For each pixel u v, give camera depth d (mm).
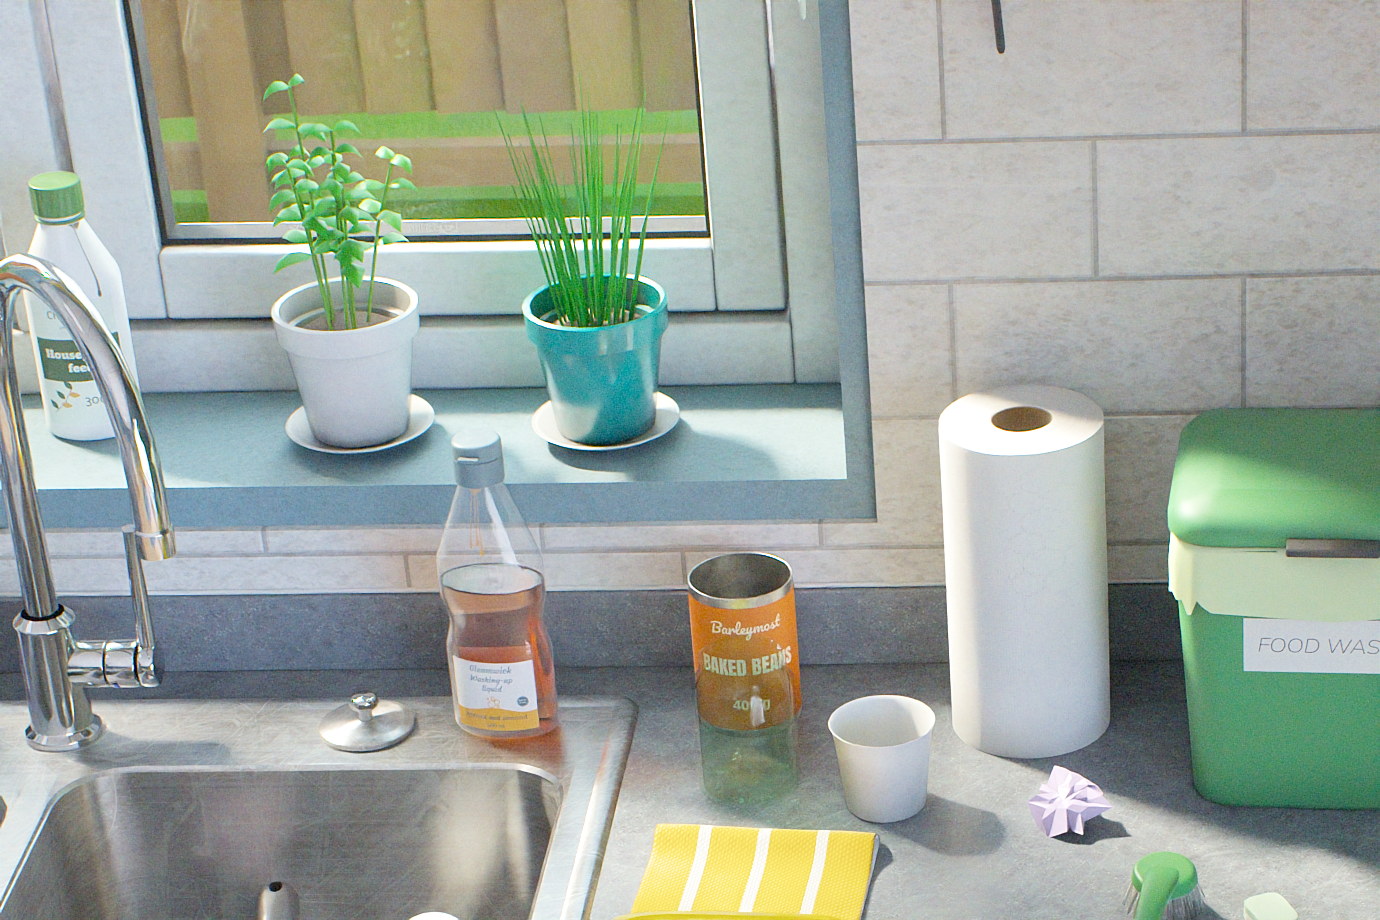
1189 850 2567
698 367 2888
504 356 2892
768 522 2767
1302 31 2559
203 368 2911
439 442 2832
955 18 2567
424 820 2725
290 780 2717
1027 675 2648
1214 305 2660
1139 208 2627
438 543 2787
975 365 2692
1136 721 2720
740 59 2777
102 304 2806
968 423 2607
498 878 2743
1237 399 2695
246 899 2762
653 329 2757
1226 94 2583
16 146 2831
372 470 2796
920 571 2777
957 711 2702
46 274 2482
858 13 2569
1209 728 2578
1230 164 2608
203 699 2798
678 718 2752
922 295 2668
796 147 2796
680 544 2776
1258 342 2672
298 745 2737
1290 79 2576
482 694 2710
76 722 2743
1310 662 2536
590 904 2539
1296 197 2617
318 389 2782
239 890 2759
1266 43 2564
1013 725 2669
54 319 2805
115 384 2452
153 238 2875
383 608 2807
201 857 2748
